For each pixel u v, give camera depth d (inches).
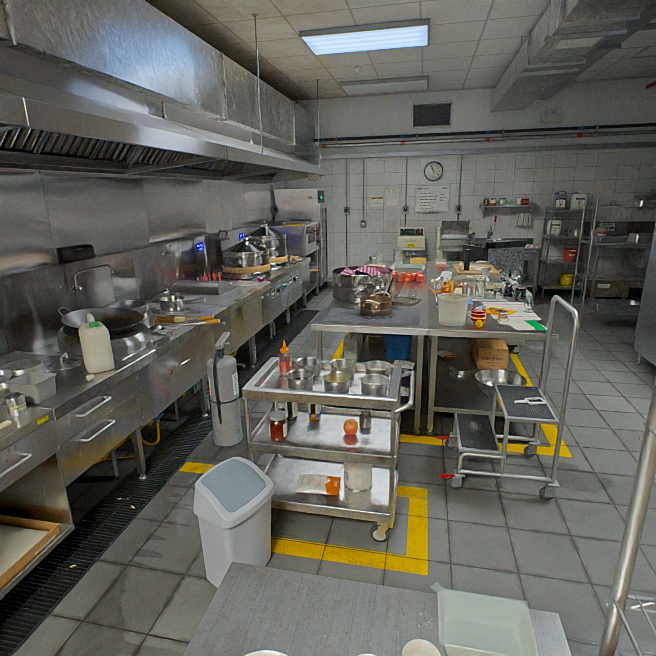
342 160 306.68
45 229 120.25
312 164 251.15
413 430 130.03
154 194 167.85
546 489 98.63
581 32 140.92
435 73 239.41
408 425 132.87
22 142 104.54
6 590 70.67
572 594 76.39
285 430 89.32
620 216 281.44
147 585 79.91
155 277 162.85
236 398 122.24
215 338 139.35
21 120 67.43
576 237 274.26
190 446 124.44
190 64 144.11
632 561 30.03
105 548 88.56
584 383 159.01
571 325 226.85
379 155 298.98
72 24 96.32
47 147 112.07
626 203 278.74
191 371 125.42
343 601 39.62
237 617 38.32
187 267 184.67
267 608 39.10
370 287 144.69
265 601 39.78
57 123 73.99
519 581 79.14
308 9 153.12
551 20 143.90
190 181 193.11
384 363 91.57
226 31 171.99
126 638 70.37
